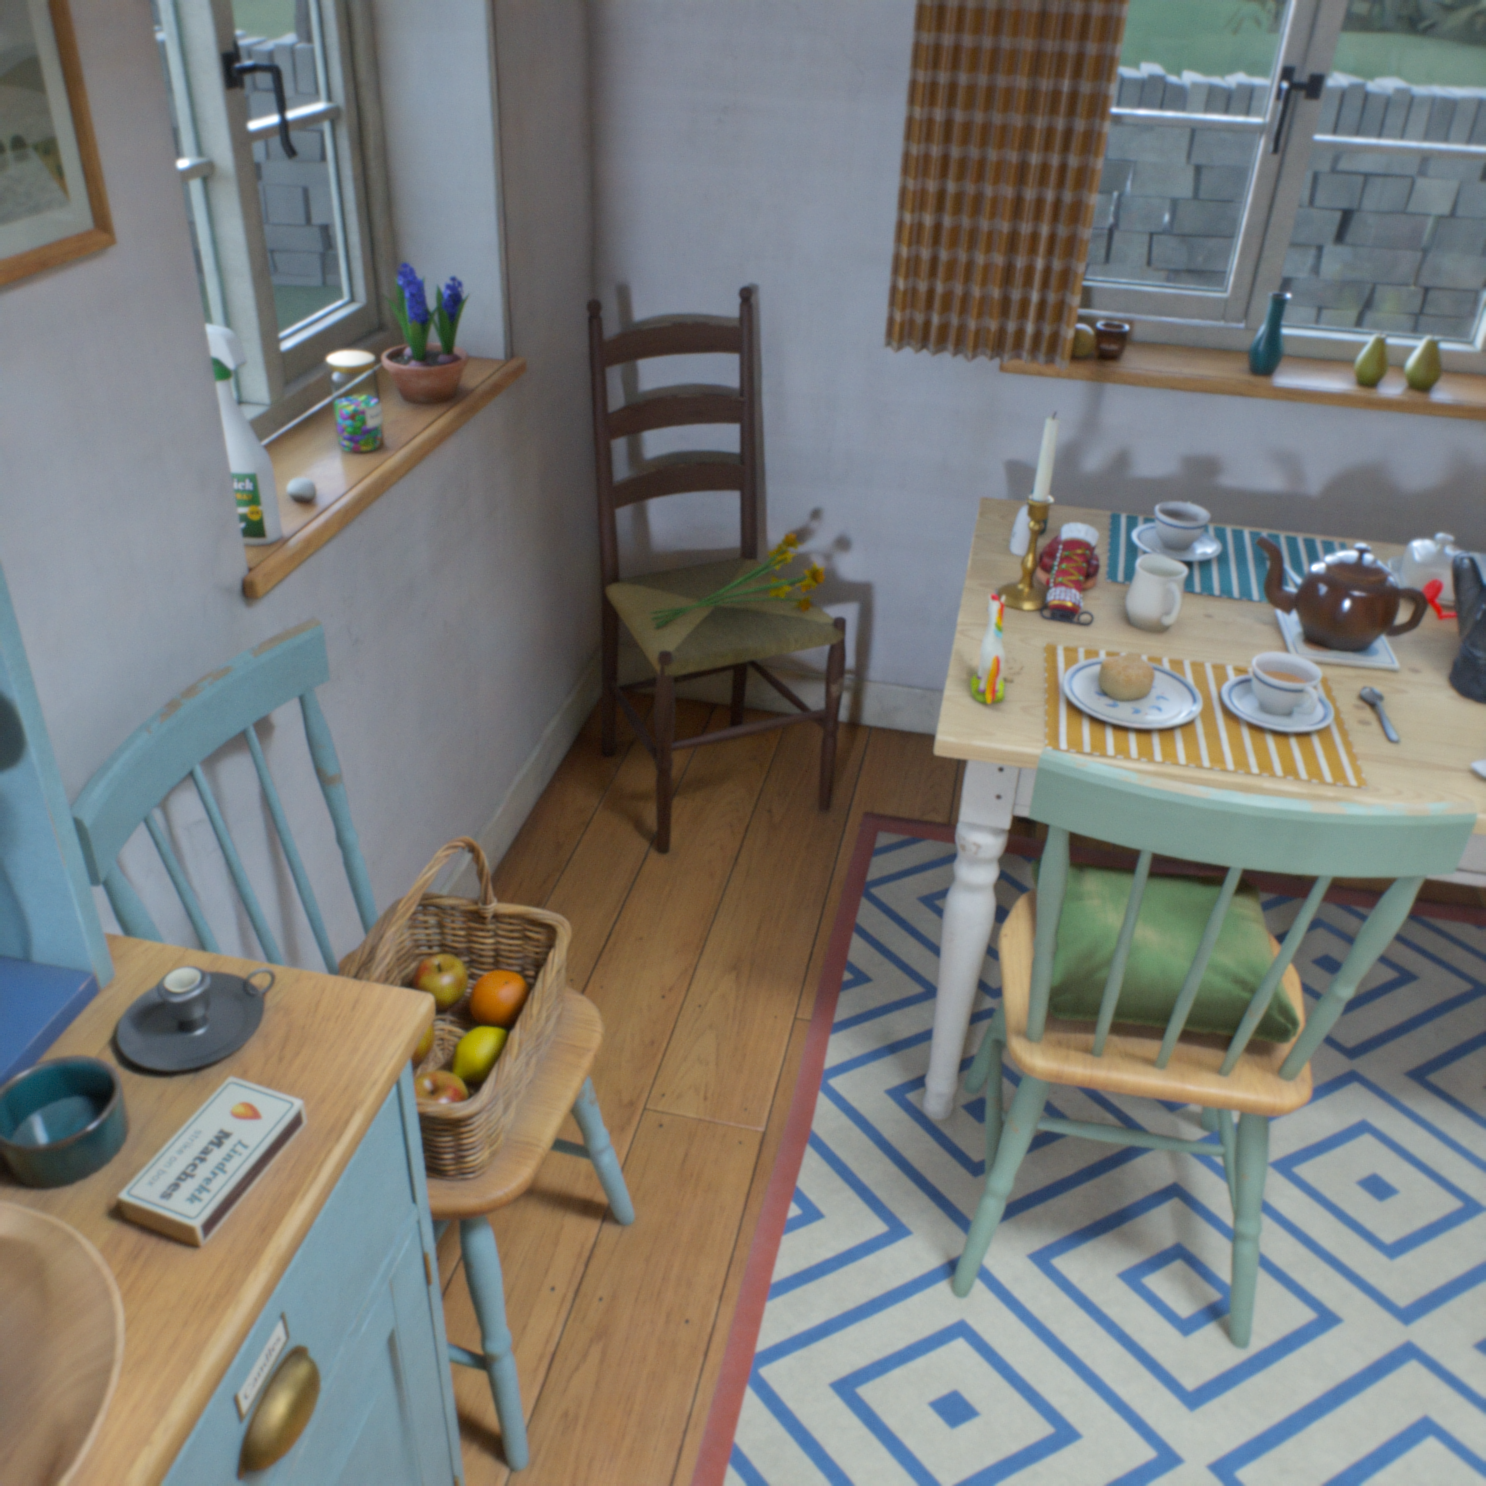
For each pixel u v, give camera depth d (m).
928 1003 2.440
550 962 1.653
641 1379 1.819
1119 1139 1.991
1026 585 2.107
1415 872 1.420
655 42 2.583
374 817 2.163
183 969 1.105
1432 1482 1.734
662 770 2.674
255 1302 0.921
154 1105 1.054
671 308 2.843
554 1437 1.748
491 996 1.679
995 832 1.902
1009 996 1.810
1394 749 1.792
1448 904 2.737
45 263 1.239
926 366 2.790
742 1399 1.794
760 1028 2.380
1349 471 2.717
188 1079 1.077
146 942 1.210
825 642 2.693
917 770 3.089
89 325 1.337
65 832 1.077
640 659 3.284
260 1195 0.987
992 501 2.460
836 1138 2.172
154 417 1.458
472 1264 1.580
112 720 1.465
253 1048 1.108
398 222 2.354
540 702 2.909
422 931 1.772
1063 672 1.929
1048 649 1.985
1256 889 1.938
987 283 2.583
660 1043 2.341
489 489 2.442
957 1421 1.780
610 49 2.607
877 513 2.979
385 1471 1.288
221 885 1.738
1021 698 1.868
